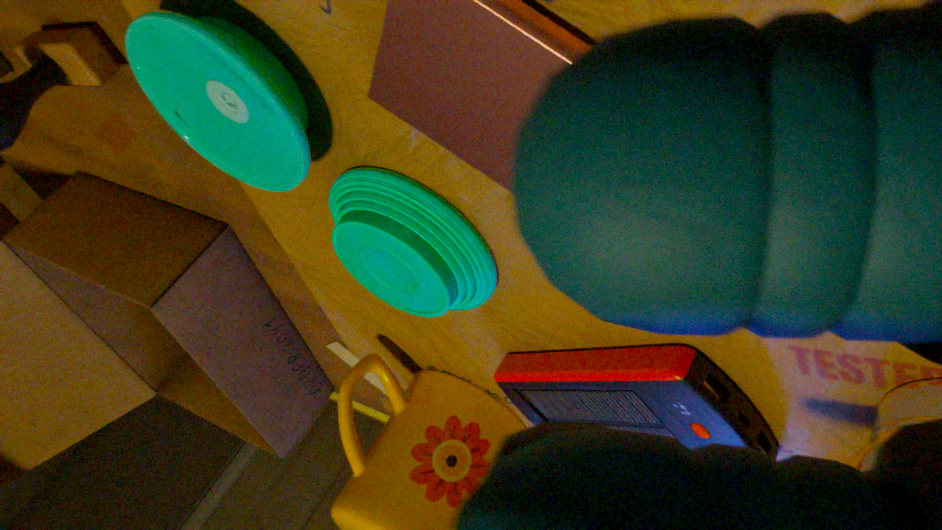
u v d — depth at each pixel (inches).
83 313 21.47
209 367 18.38
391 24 8.98
